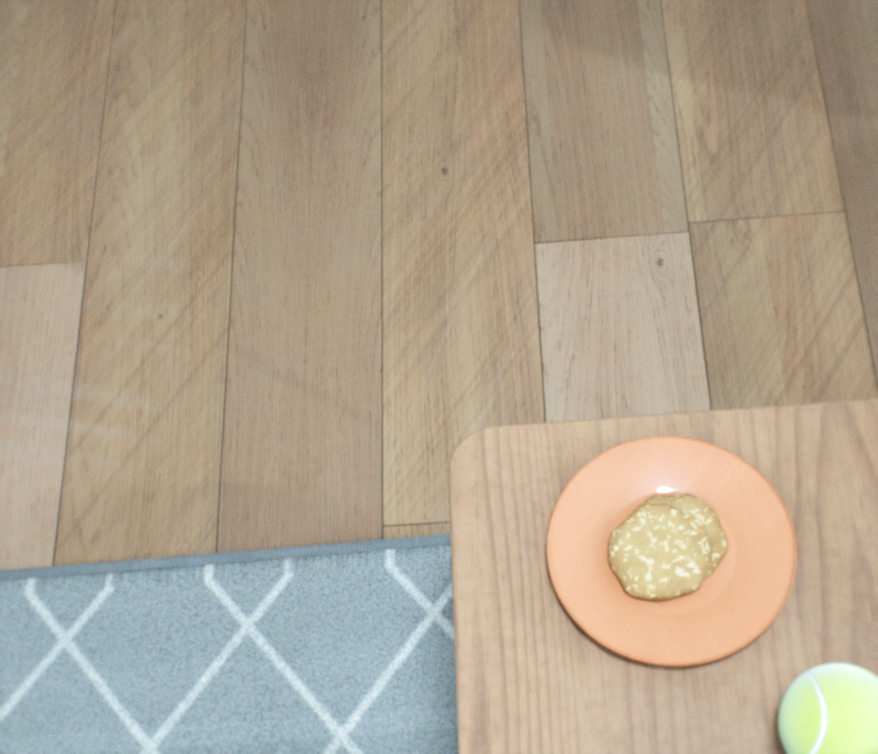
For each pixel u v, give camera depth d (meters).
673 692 0.883
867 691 0.809
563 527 0.926
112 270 1.612
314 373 1.522
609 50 1.685
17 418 1.534
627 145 1.619
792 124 1.609
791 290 1.510
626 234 1.564
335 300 1.562
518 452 0.970
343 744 1.329
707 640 0.883
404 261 1.577
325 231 1.606
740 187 1.577
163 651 1.389
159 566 1.432
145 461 1.495
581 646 0.903
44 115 1.727
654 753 0.867
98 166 1.683
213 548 1.441
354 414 1.495
